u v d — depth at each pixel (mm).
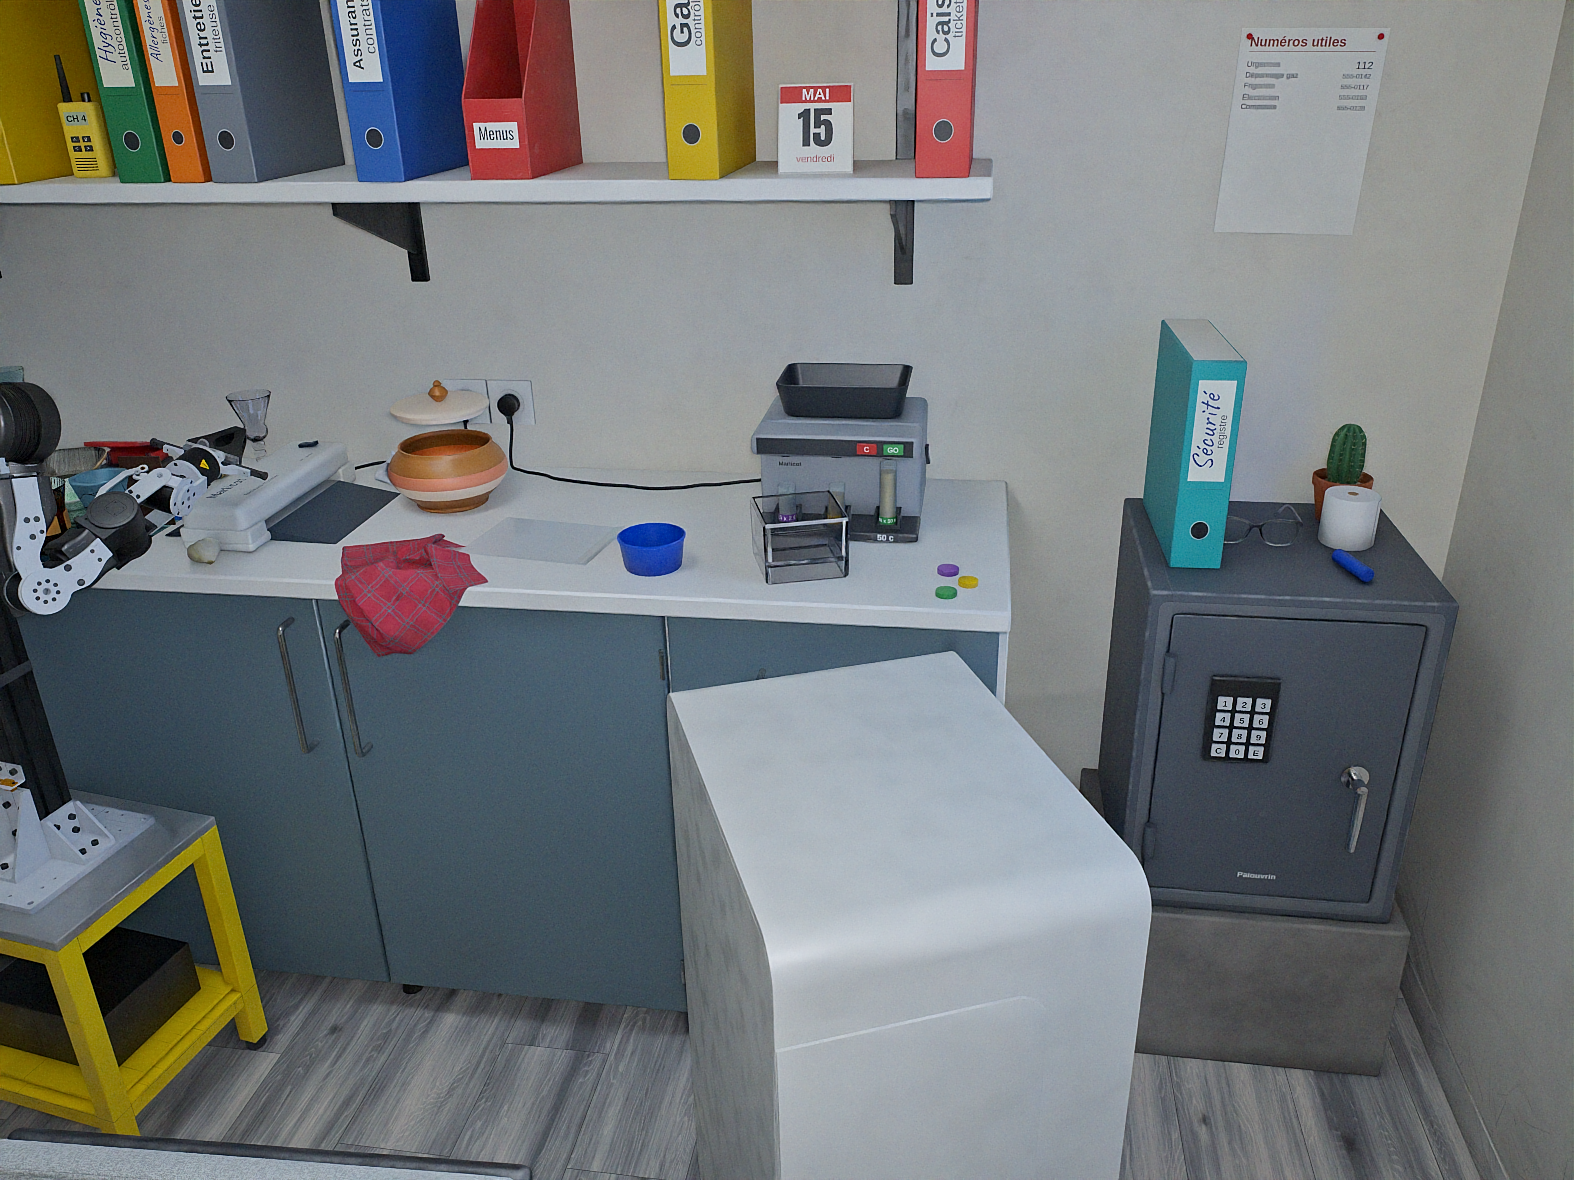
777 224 2060
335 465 2171
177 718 2022
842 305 2098
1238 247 1960
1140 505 2091
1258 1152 1909
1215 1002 2027
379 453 2352
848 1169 1185
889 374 2032
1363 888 1919
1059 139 1937
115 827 1946
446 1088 2064
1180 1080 2044
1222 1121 1965
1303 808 1878
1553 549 1723
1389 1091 2012
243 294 2264
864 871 1166
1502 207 1878
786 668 1805
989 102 1932
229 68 1795
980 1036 1162
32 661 2022
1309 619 1756
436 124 1918
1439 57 1810
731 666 1818
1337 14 1809
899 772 1321
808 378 2055
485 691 1904
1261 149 1896
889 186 1720
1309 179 1903
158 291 2288
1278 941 1959
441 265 2181
